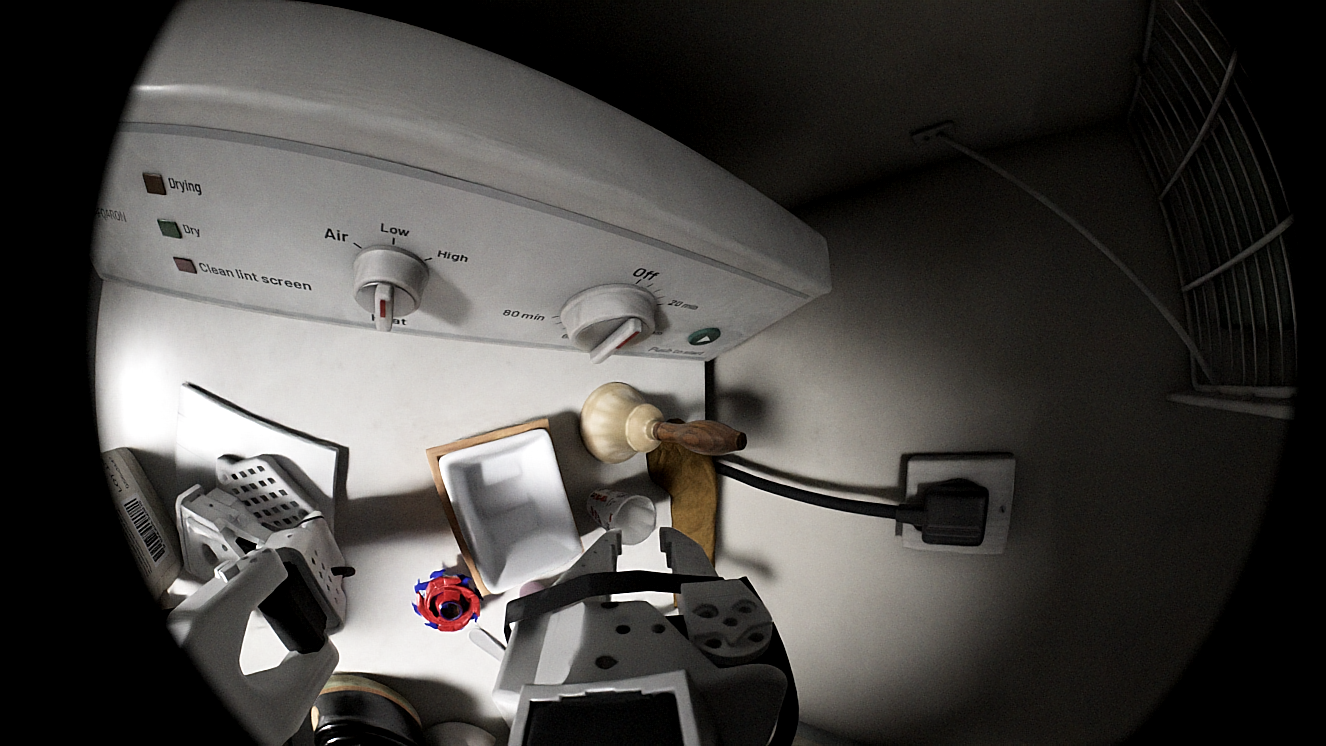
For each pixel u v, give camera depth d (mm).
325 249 121
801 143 356
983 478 260
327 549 104
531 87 134
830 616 366
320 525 110
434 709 132
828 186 442
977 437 298
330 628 67
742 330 377
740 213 238
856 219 436
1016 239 286
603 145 162
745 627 63
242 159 56
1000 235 300
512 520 232
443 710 137
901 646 285
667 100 296
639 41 225
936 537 255
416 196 124
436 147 107
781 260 270
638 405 305
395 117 90
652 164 184
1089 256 221
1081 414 215
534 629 62
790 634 398
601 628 60
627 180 170
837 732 283
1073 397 225
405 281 145
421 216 134
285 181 79
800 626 391
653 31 216
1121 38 83
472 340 249
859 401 406
